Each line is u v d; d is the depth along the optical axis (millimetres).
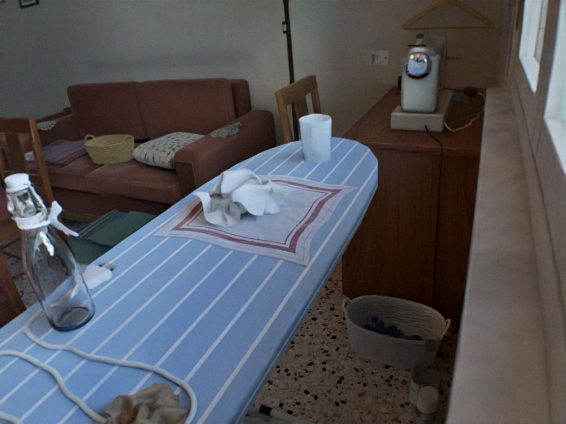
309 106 2421
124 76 2930
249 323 484
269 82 2459
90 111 2831
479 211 482
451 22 1882
